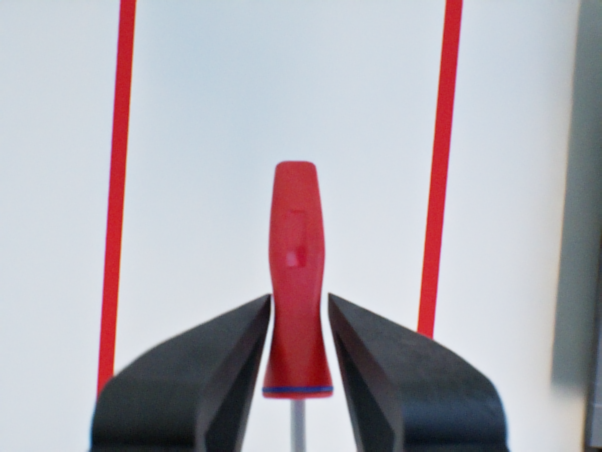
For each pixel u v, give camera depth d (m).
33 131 0.338
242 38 0.330
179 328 0.336
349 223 0.329
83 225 0.338
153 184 0.335
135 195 0.335
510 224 0.324
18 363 0.342
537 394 0.325
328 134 0.328
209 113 0.332
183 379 0.071
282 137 0.330
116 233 0.336
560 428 0.325
